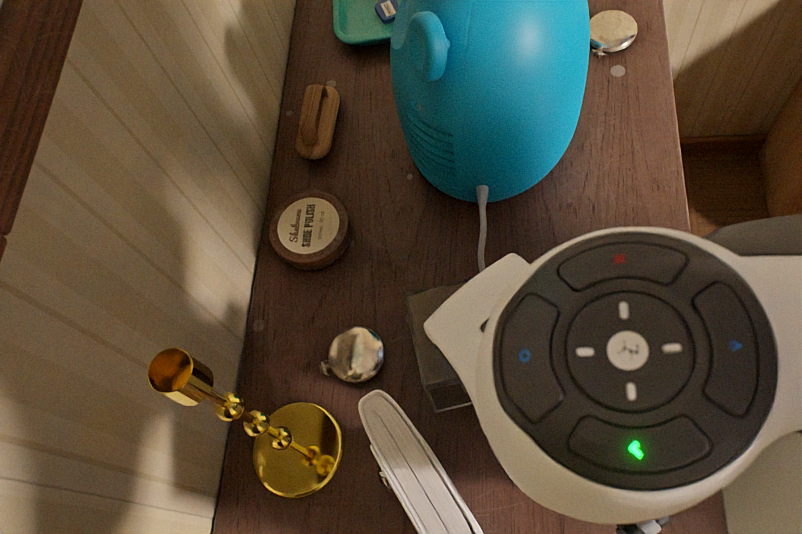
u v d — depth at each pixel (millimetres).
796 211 1320
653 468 170
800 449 207
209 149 563
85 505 401
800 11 1169
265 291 644
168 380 383
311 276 644
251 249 651
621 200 633
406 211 659
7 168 310
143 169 463
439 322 349
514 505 538
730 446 167
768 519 213
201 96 551
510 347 194
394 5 755
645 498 173
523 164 577
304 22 776
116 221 431
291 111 728
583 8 533
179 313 511
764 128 1456
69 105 388
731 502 232
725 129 1465
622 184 639
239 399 433
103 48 421
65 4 352
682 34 1224
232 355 606
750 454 169
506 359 194
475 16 486
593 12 726
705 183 1506
